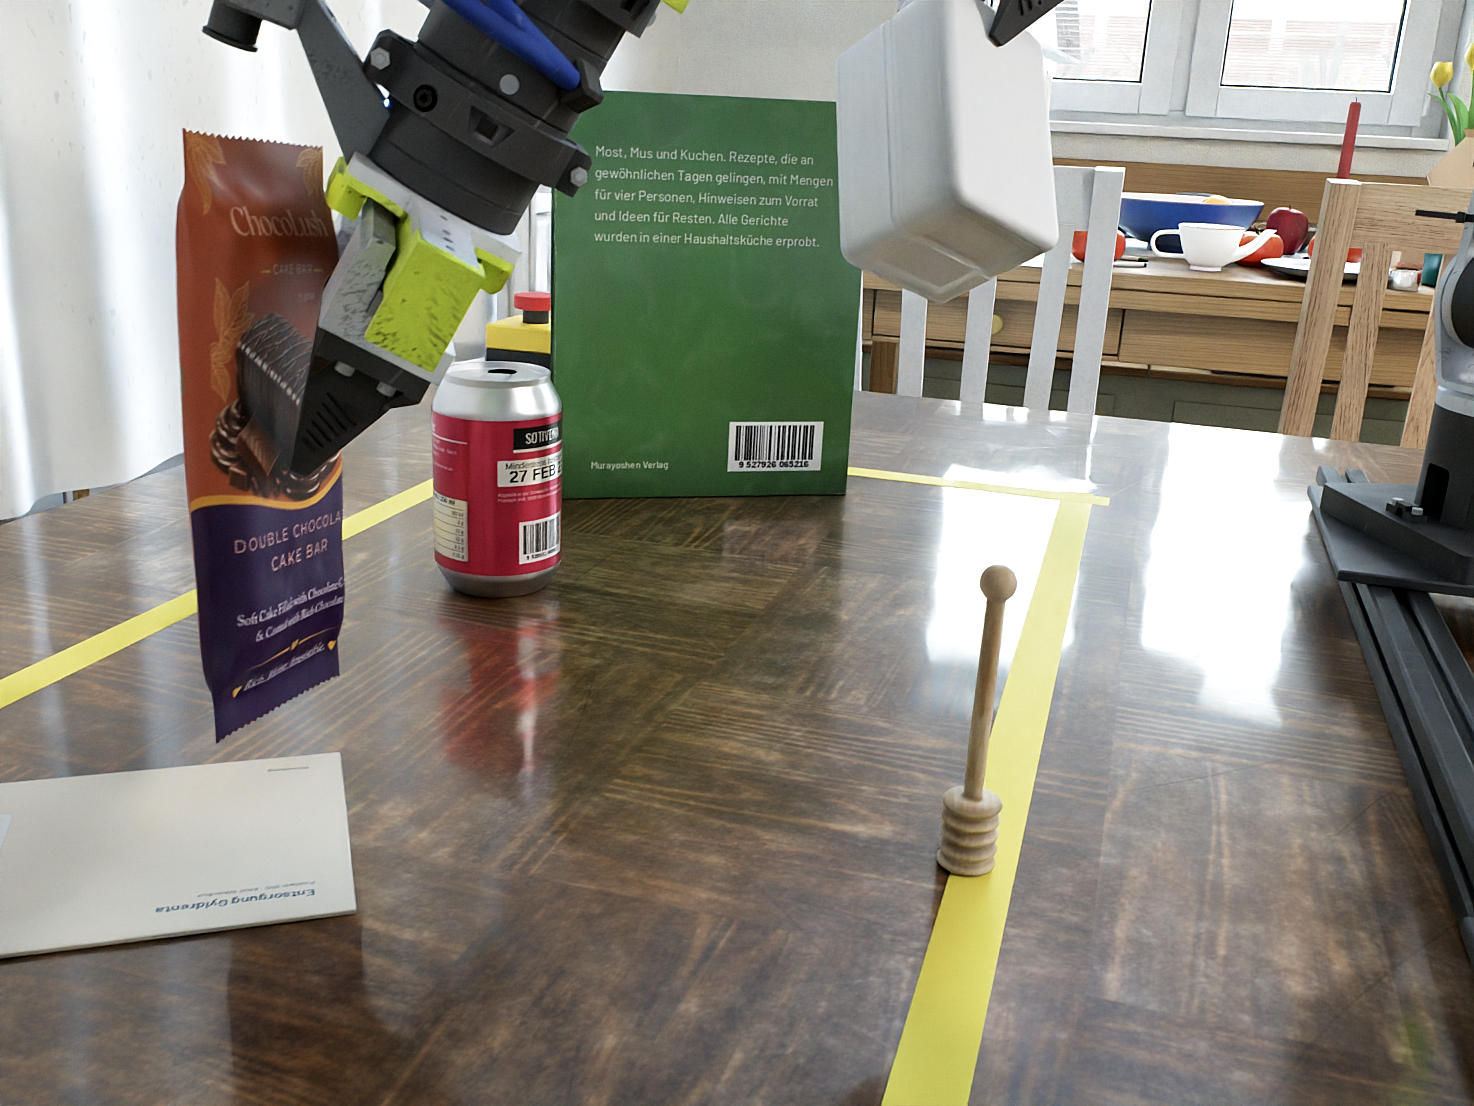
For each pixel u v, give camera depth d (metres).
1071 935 0.441
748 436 0.911
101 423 0.867
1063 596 0.758
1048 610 0.735
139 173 0.888
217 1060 0.366
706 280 0.873
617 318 0.868
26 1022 0.377
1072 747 0.575
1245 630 0.720
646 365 0.881
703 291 0.874
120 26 0.855
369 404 0.449
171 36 0.898
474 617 0.687
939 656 0.665
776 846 0.486
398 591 0.717
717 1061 0.375
